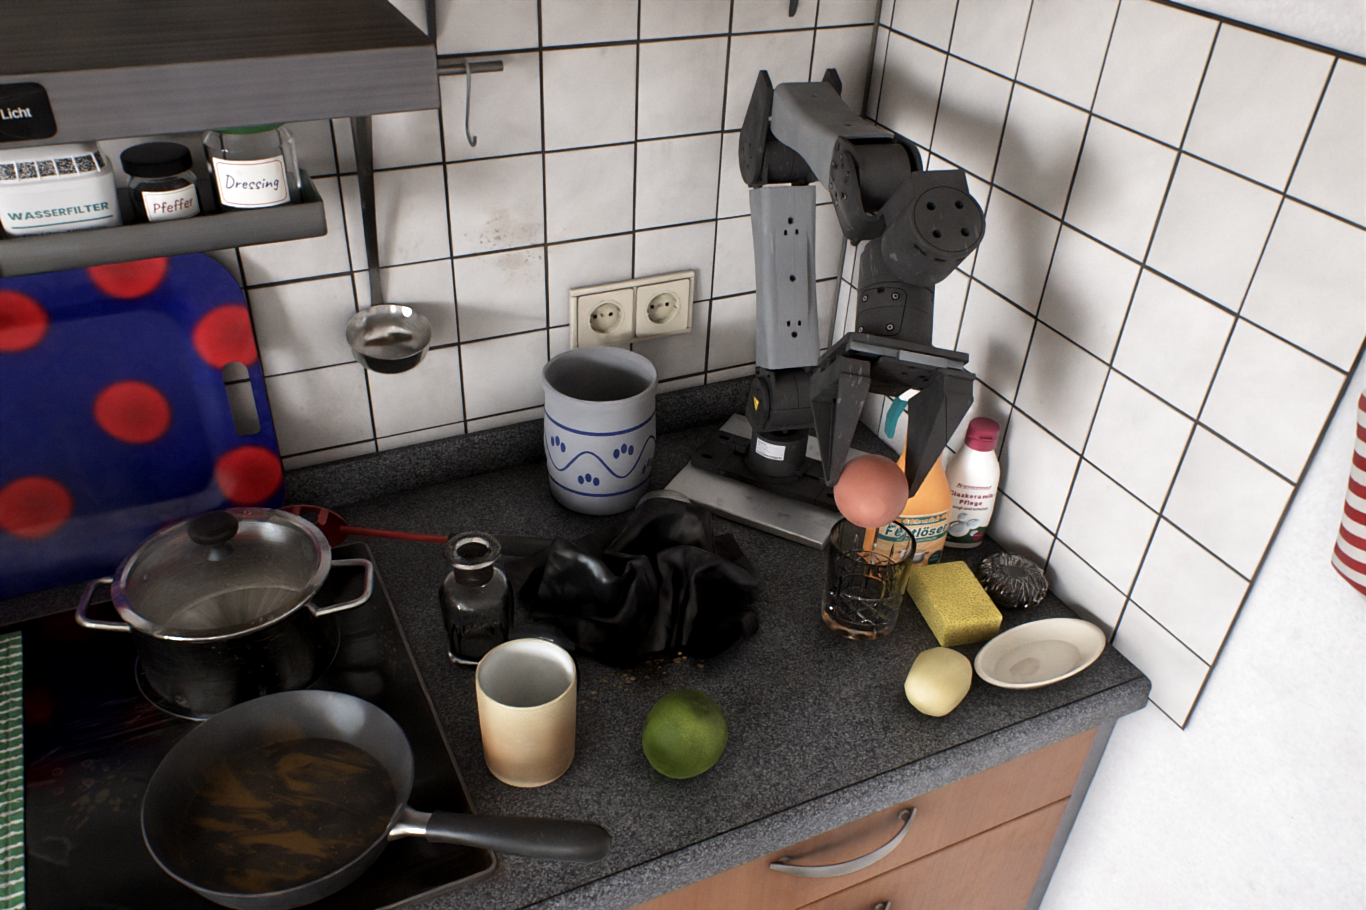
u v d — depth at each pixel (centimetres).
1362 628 85.2
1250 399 89.0
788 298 116.6
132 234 88.1
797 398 118.7
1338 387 81.9
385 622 107.6
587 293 123.4
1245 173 84.9
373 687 100.6
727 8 112.6
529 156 112.4
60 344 102.3
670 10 110.1
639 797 92.4
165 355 106.7
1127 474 102.8
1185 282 92.1
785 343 117.4
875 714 101.1
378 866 85.5
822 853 100.6
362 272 111.7
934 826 107.3
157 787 85.8
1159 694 105.6
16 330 100.2
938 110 115.1
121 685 99.6
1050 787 113.6
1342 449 83.4
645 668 104.6
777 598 113.5
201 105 51.4
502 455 129.6
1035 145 103.9
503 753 90.1
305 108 53.5
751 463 127.8
